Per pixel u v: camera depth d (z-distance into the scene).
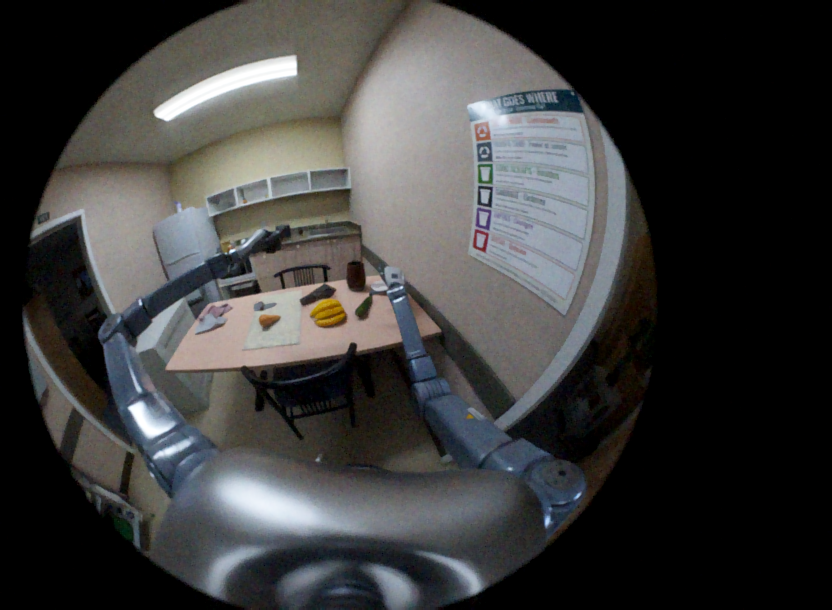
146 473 0.413
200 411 1.115
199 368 0.673
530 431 0.628
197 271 0.456
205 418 1.067
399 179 0.887
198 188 1.709
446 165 0.502
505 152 0.237
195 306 1.571
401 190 0.908
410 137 0.625
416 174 0.716
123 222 0.830
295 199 2.151
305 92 0.920
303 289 1.260
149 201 1.179
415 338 0.599
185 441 0.137
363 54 0.398
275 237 0.607
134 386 0.155
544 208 0.204
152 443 0.100
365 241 1.875
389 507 0.060
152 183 1.132
